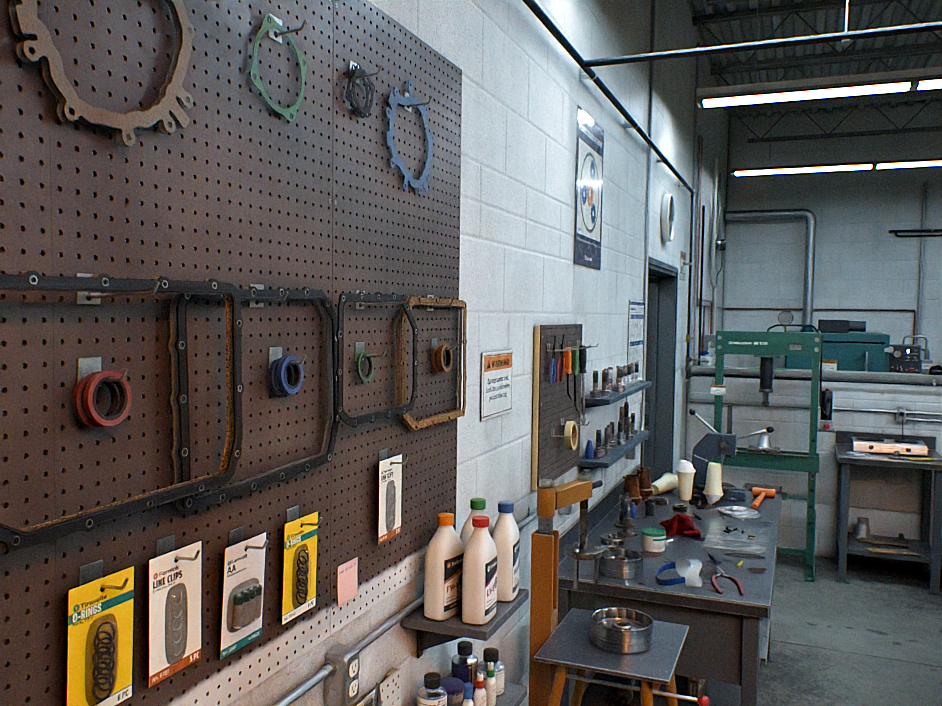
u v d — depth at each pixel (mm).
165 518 1134
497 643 2508
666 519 3816
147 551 1105
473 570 1824
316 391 1478
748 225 9278
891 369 7950
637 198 4384
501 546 1974
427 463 1936
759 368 6446
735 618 2798
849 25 6412
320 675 1525
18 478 919
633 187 4270
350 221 1570
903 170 8688
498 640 2514
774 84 4965
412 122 1803
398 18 1770
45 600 958
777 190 9150
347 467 1590
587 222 3370
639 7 4249
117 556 1056
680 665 2874
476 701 1904
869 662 4386
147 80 1078
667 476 4398
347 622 1610
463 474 2204
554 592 2531
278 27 1322
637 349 4496
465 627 1820
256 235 1301
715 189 7685
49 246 946
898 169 8705
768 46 2784
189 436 1136
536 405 2751
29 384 928
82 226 988
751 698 2761
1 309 893
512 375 2537
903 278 8730
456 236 2054
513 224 2518
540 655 2327
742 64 6031
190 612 1158
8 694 918
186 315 1123
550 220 2886
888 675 4233
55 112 949
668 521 3619
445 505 2045
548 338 2819
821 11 6022
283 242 1369
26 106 914
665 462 5877
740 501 4213
